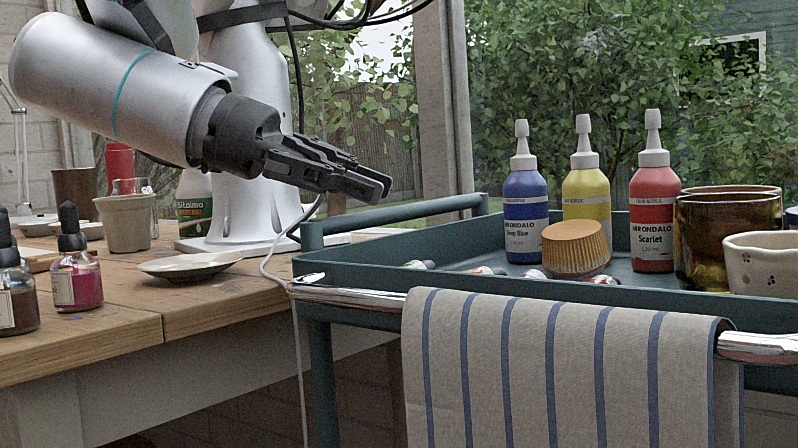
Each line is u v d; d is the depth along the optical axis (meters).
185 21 0.774
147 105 0.691
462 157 1.176
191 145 0.714
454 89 1.164
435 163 1.184
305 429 0.807
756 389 0.411
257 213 1.065
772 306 0.399
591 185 0.769
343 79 4.783
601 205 0.773
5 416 0.680
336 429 0.724
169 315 0.713
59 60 0.700
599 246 0.669
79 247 0.740
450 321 0.469
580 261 0.663
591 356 0.407
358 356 1.329
